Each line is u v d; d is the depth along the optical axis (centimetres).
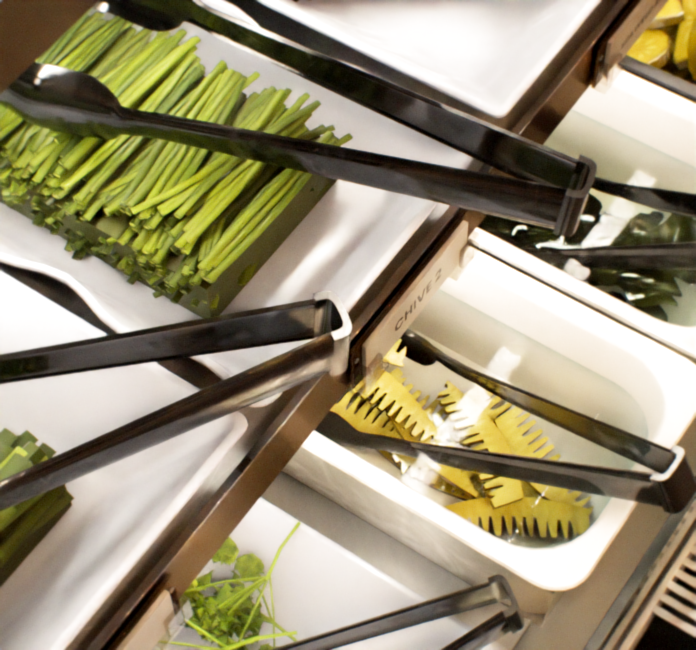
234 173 70.4
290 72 76.1
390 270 73.2
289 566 92.2
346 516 97.8
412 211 71.2
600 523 86.1
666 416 89.7
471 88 75.7
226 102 73.0
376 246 71.0
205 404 62.5
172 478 64.2
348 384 72.2
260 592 89.8
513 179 68.3
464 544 89.3
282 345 69.6
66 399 67.6
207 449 64.2
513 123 77.7
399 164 68.6
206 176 70.3
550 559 85.1
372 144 75.1
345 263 72.5
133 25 79.7
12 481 59.9
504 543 85.7
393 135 74.4
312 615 92.2
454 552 91.4
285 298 71.8
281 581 92.7
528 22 79.7
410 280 71.7
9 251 70.7
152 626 64.1
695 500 97.8
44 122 70.2
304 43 80.8
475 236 96.5
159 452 66.0
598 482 85.9
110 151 71.2
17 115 71.0
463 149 71.8
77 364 64.6
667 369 91.2
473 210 70.1
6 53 52.8
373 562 96.1
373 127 74.8
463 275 96.3
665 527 88.6
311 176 72.7
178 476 64.0
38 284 73.2
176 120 69.0
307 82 75.9
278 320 65.4
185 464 64.5
